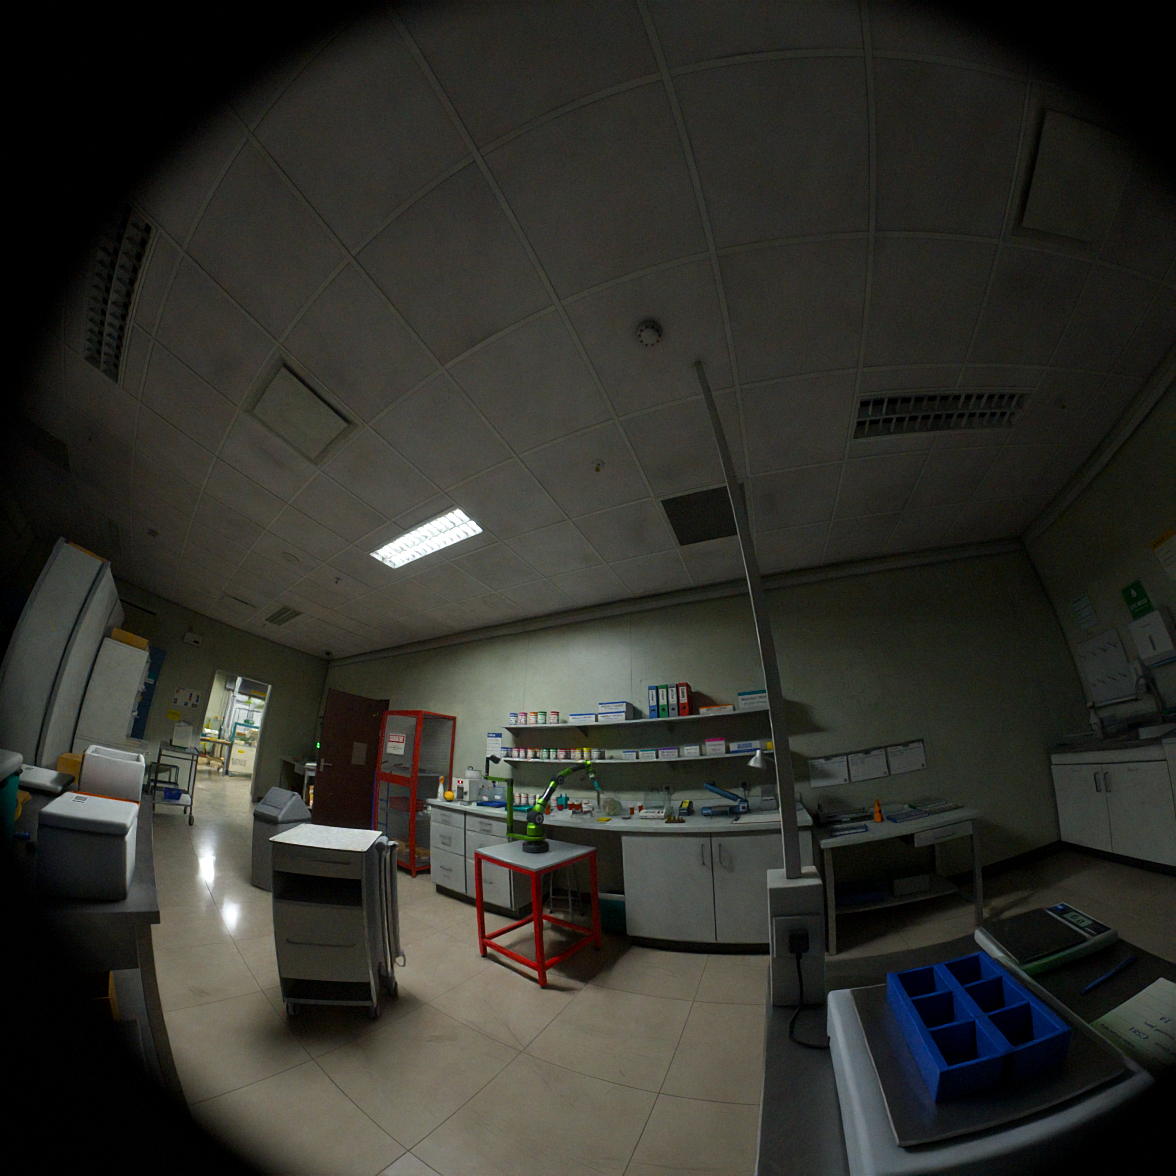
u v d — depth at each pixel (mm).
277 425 1010
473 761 3123
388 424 1254
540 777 2849
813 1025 297
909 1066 128
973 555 2371
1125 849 748
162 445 721
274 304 547
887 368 1135
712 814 2090
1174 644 785
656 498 2002
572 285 866
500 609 3346
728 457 910
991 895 1244
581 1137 336
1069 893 854
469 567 2563
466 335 968
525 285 837
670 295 929
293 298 569
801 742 2353
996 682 1984
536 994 1068
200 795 2189
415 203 472
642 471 1792
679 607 3107
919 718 2123
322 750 2802
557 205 596
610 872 2344
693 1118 418
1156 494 817
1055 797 1468
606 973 1309
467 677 3575
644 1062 681
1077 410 1008
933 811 1559
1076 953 178
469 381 1162
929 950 391
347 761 3086
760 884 1562
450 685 3616
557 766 2847
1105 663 1402
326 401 1032
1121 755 945
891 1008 218
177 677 2200
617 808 2262
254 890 1091
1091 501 1363
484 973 1167
